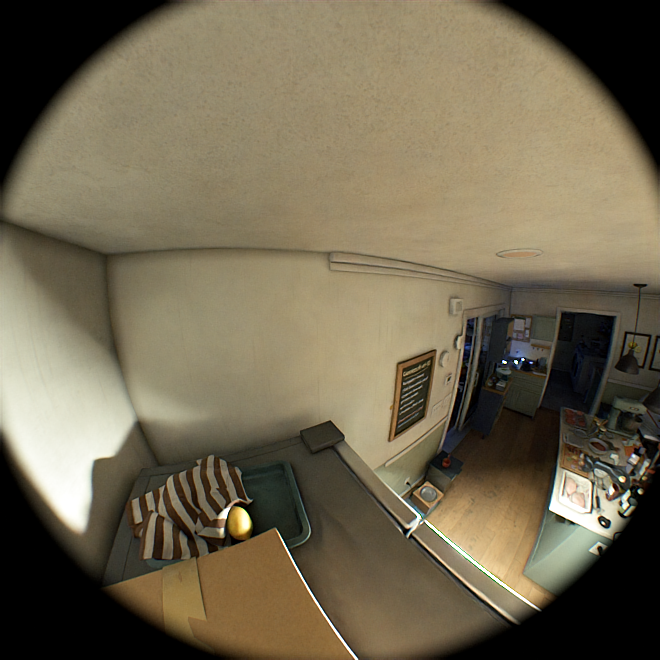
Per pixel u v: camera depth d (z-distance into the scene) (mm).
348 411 911
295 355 732
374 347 946
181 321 507
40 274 130
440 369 1380
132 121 67
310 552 216
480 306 1780
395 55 57
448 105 90
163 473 332
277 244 575
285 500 335
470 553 728
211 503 285
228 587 77
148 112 68
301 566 186
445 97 83
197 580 73
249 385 646
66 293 203
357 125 129
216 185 207
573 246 313
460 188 219
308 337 752
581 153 71
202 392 556
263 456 482
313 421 809
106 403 298
